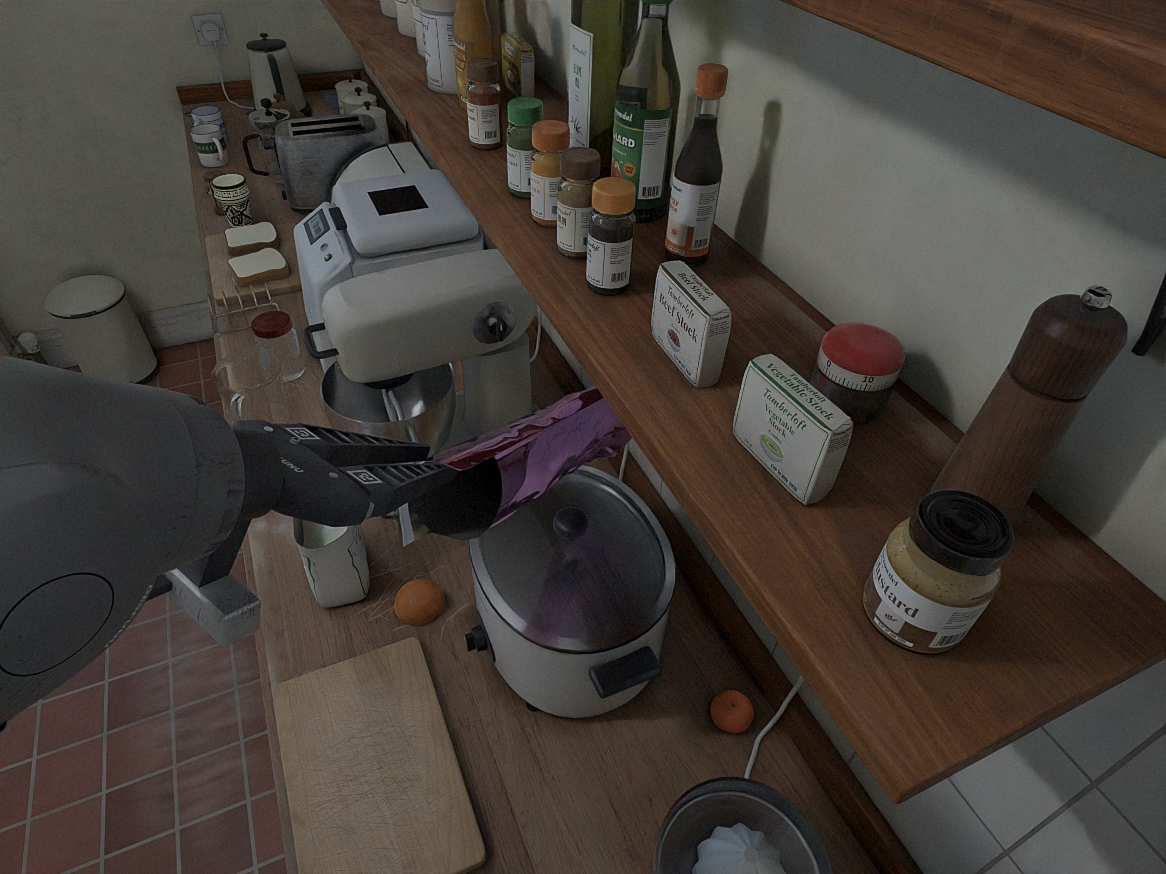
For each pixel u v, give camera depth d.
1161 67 0.190
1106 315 0.397
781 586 0.460
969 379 0.557
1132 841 0.523
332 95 2.536
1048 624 0.446
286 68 2.256
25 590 0.262
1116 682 0.432
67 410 0.306
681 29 0.781
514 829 0.831
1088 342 0.388
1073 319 0.393
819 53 0.610
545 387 1.411
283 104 2.091
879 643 0.432
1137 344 0.431
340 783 0.845
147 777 1.728
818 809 0.858
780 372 0.505
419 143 2.081
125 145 2.460
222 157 2.049
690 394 0.596
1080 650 0.433
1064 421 0.426
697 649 1.006
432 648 0.995
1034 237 0.479
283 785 0.858
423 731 0.892
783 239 0.716
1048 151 0.456
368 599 1.048
